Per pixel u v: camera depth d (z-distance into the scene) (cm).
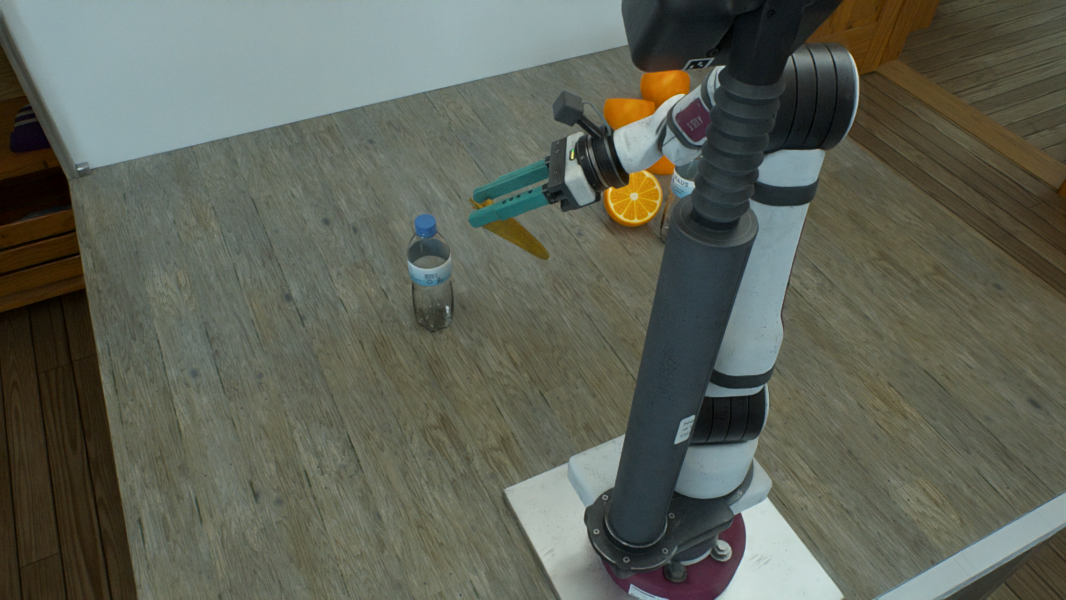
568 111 78.8
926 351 119.6
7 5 120.5
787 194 55.3
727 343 63.7
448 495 100.5
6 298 207.3
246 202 138.5
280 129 153.7
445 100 162.5
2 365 207.2
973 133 294.9
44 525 177.0
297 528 96.7
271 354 115.3
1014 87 319.1
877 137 291.8
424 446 105.3
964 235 138.4
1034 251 251.0
